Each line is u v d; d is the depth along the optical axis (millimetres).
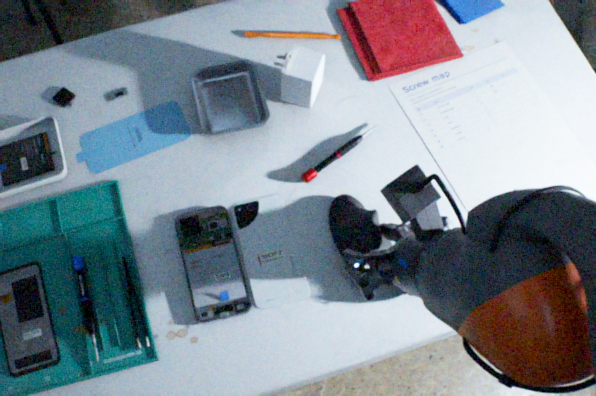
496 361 549
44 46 1959
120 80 1007
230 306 850
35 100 992
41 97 994
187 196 922
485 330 542
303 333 839
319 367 820
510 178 935
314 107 986
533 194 527
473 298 549
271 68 1017
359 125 973
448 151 954
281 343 833
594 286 438
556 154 953
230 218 908
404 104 989
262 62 1022
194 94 972
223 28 1051
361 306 855
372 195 924
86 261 874
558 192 533
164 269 875
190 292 854
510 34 1051
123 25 1992
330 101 991
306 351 829
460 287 568
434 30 1040
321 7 1071
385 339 836
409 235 723
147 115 979
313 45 1037
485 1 1075
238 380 812
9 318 838
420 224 659
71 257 879
